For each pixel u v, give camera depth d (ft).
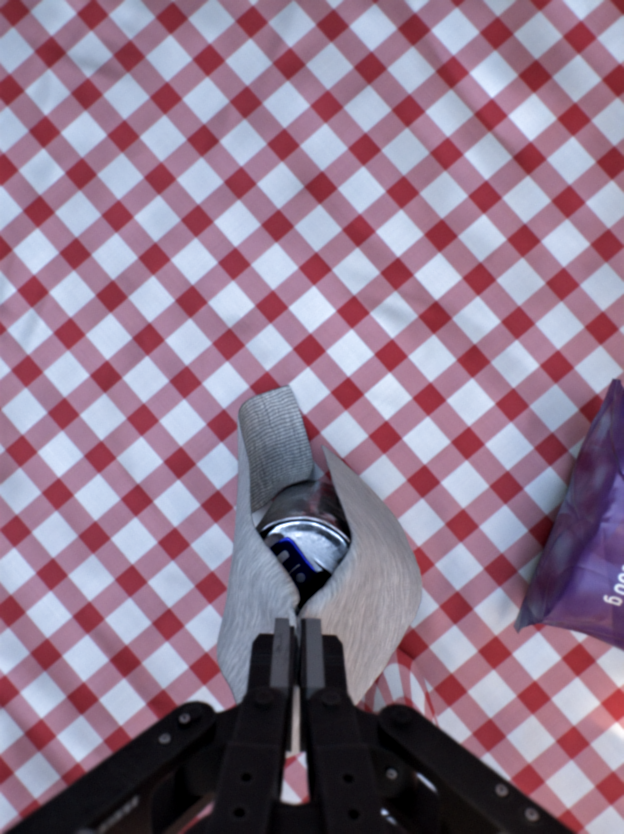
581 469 1.136
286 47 1.250
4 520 1.266
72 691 1.259
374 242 1.241
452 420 1.233
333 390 1.242
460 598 1.230
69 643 1.260
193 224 1.255
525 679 1.224
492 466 1.229
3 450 1.267
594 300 1.224
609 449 1.057
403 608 0.885
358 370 1.241
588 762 1.218
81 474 1.261
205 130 1.256
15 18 1.272
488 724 1.226
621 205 1.223
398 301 1.238
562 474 1.224
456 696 1.229
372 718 0.554
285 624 0.668
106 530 1.258
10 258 1.269
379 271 1.240
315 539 0.817
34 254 1.267
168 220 1.257
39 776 1.260
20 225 1.269
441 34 1.239
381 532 0.920
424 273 1.237
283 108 1.250
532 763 1.223
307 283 1.246
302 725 0.582
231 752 0.470
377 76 1.243
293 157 1.248
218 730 0.535
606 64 1.226
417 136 1.239
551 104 1.229
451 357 1.234
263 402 1.223
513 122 1.232
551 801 1.221
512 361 1.229
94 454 1.260
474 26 1.236
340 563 0.775
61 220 1.266
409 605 0.901
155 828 0.495
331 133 1.246
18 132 1.270
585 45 1.227
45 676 1.261
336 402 1.242
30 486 1.265
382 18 1.243
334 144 1.245
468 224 1.234
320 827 0.432
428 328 1.236
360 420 1.240
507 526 1.227
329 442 1.242
